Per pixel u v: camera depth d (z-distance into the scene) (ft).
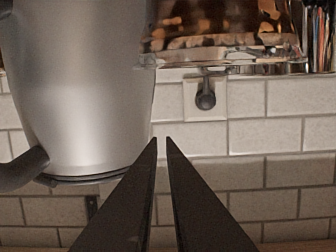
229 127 1.835
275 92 1.774
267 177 1.890
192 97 1.754
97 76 0.715
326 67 0.823
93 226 0.258
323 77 1.746
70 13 0.660
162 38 0.429
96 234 0.251
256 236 1.979
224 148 1.862
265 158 1.868
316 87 1.755
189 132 1.850
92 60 0.701
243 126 1.826
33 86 0.714
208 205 0.276
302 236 1.965
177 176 0.310
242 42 0.387
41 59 0.687
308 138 1.822
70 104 0.720
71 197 1.986
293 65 0.810
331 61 0.833
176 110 1.826
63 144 0.762
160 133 1.860
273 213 1.939
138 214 0.270
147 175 0.313
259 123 1.817
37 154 0.767
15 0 0.664
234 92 1.786
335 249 1.832
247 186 1.907
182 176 0.310
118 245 0.242
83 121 0.741
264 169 1.884
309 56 0.801
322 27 0.792
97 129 0.760
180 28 0.408
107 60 0.718
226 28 0.388
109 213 0.271
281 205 1.924
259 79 1.769
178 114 1.830
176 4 0.416
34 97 0.726
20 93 0.747
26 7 0.659
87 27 0.678
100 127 0.761
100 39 0.697
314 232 1.955
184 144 1.867
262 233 1.980
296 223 1.947
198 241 0.244
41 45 0.678
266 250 1.899
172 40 0.416
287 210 1.930
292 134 1.822
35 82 0.709
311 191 1.894
